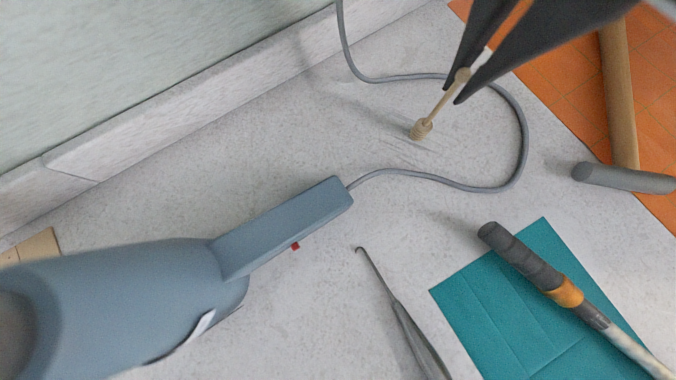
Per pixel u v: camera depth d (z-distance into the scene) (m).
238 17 0.231
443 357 0.237
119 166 0.277
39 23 0.160
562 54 0.322
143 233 0.270
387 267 0.258
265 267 0.259
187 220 0.273
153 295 0.125
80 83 0.203
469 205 0.274
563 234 0.265
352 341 0.241
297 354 0.239
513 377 0.232
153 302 0.124
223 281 0.188
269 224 0.210
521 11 0.340
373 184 0.281
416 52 0.326
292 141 0.296
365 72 0.319
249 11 0.232
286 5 0.249
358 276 0.256
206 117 0.289
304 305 0.250
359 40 0.332
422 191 0.278
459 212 0.272
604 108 0.301
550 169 0.284
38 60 0.176
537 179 0.281
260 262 0.212
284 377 0.234
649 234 0.264
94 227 0.272
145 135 0.261
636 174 0.254
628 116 0.273
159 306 0.127
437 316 0.246
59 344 0.087
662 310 0.245
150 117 0.245
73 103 0.213
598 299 0.248
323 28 0.275
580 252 0.260
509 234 0.237
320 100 0.309
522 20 0.140
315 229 0.245
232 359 0.238
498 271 0.255
